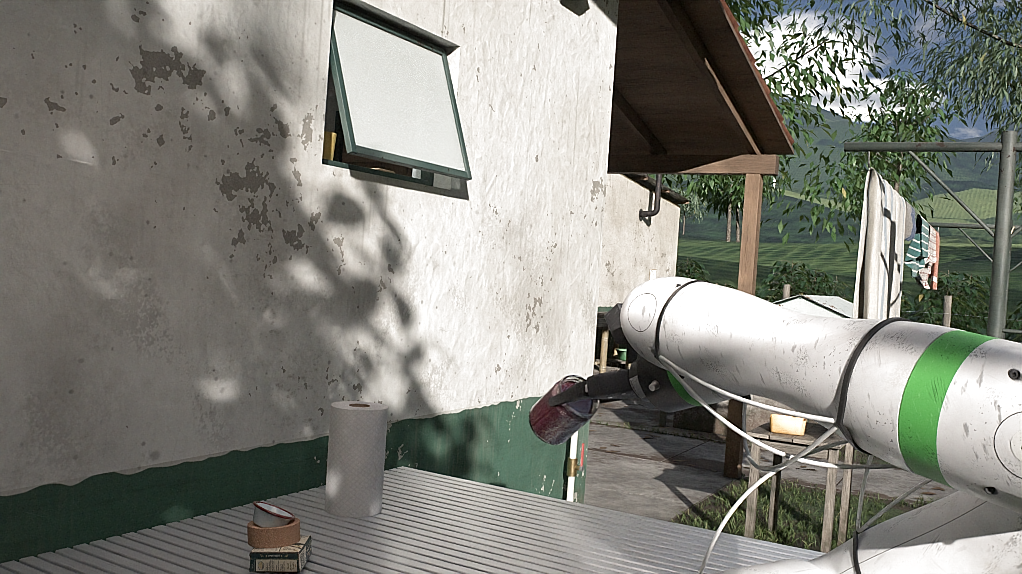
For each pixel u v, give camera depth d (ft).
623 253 38.317
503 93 10.070
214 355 6.673
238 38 6.656
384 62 8.257
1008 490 2.082
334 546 5.627
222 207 6.642
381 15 8.283
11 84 5.167
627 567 5.635
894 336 2.405
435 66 9.062
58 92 5.431
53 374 5.535
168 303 6.272
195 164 6.394
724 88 17.803
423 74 8.816
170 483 6.389
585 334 12.444
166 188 6.189
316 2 7.353
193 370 6.508
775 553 6.104
